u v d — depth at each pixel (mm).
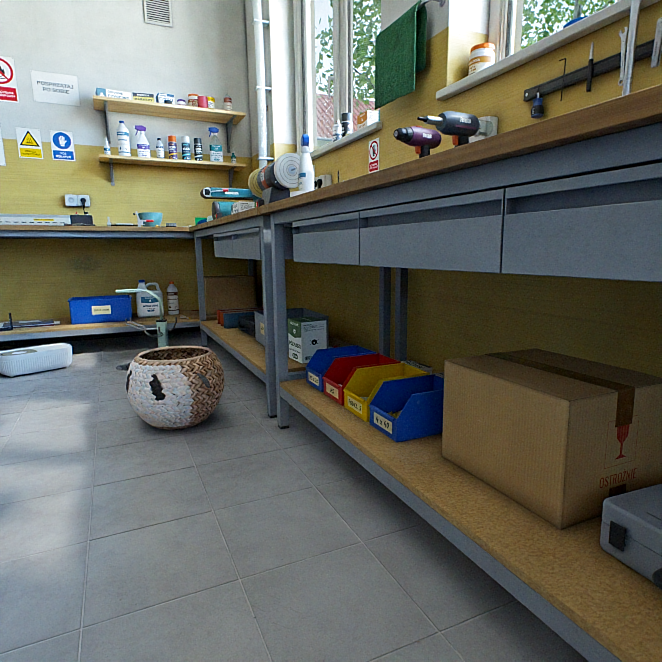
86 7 3580
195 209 4108
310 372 1822
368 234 1135
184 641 894
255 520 1281
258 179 2393
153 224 3691
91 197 3772
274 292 1838
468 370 1076
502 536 866
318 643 884
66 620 951
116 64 3710
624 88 1154
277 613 957
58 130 3618
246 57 4097
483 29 1843
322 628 918
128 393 1872
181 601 994
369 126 2288
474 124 1486
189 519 1291
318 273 3082
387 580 1046
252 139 4164
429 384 1483
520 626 920
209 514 1313
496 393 1003
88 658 863
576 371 1034
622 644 635
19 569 1104
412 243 974
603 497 923
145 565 1108
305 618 943
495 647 873
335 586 1030
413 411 1288
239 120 4008
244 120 4167
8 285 3634
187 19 3868
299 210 1534
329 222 1384
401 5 2033
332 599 992
